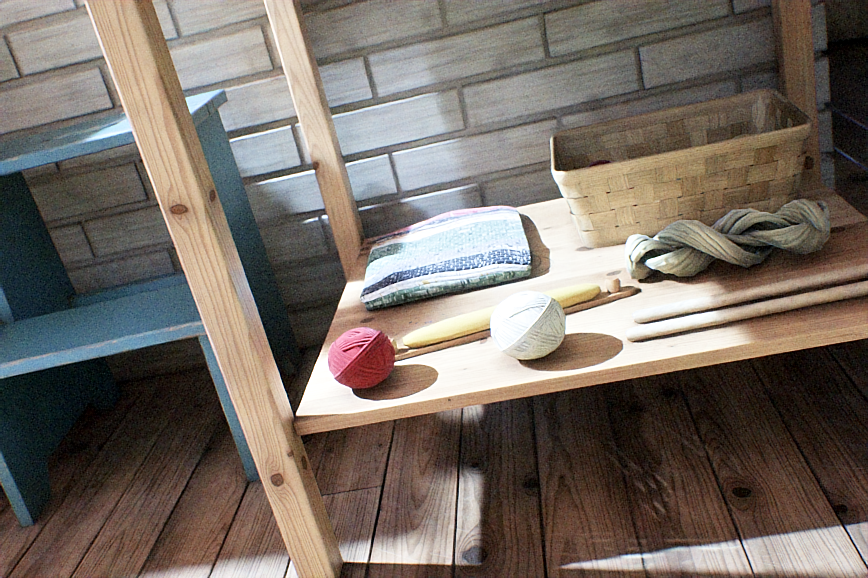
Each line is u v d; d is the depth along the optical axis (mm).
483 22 1257
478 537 926
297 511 870
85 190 1396
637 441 1015
